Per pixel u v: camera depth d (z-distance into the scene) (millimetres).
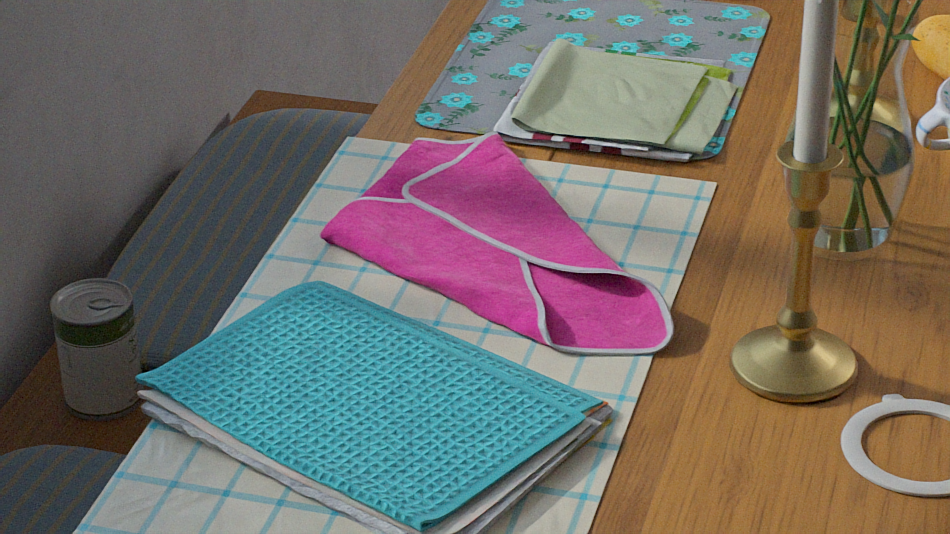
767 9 1932
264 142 2293
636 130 1705
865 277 1540
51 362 2006
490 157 1676
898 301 1512
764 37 1882
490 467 1325
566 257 1546
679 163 1689
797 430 1382
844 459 1354
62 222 2092
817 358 1421
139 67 2224
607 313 1498
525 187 1632
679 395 1418
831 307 1506
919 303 1509
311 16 2738
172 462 1361
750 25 1900
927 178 1662
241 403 1388
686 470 1348
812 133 1333
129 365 1911
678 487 1333
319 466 1323
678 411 1402
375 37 3021
